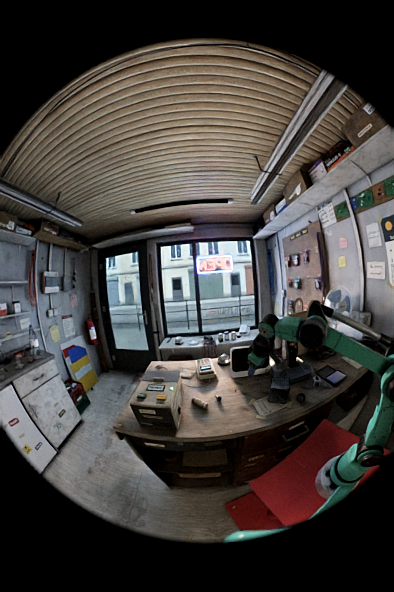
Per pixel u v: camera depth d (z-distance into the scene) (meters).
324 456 0.142
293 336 0.222
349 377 0.358
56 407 0.528
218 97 0.279
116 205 1.148
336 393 0.326
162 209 1.465
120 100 0.188
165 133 0.497
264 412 0.374
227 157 0.757
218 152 0.707
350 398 0.445
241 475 0.337
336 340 0.172
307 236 1.121
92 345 1.830
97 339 1.951
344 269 0.747
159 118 0.379
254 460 0.328
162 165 0.785
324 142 0.398
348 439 0.142
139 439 0.313
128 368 2.093
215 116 0.407
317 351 0.597
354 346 0.142
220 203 1.470
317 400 0.338
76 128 0.209
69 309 1.430
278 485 0.118
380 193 0.265
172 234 1.986
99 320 2.031
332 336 0.179
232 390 0.536
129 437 0.325
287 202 1.031
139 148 0.566
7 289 0.429
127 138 0.455
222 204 1.494
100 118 0.238
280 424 0.316
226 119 0.426
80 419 0.739
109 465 0.417
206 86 0.212
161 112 0.342
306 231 1.119
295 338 0.220
